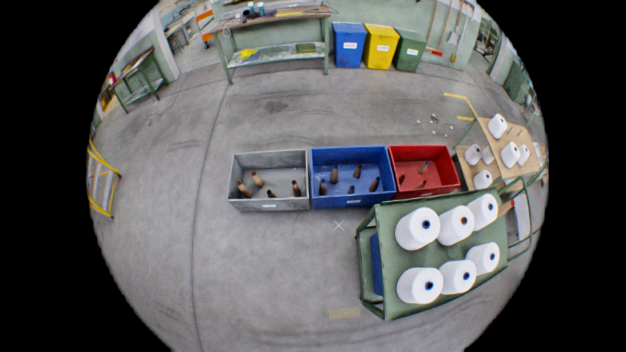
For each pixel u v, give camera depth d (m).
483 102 2.386
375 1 1.902
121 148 2.083
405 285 0.665
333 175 1.631
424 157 1.796
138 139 2.128
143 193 1.728
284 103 2.239
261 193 1.727
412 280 0.633
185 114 2.260
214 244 1.519
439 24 2.034
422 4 1.787
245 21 1.670
